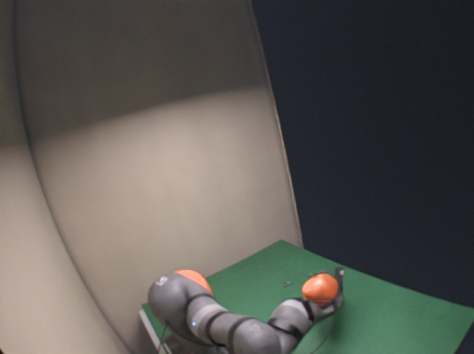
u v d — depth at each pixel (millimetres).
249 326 628
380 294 1118
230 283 1521
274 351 589
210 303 803
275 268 1586
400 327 869
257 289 1419
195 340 892
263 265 1645
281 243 1861
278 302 1275
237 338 607
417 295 1010
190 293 860
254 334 602
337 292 895
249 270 1621
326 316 824
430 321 824
